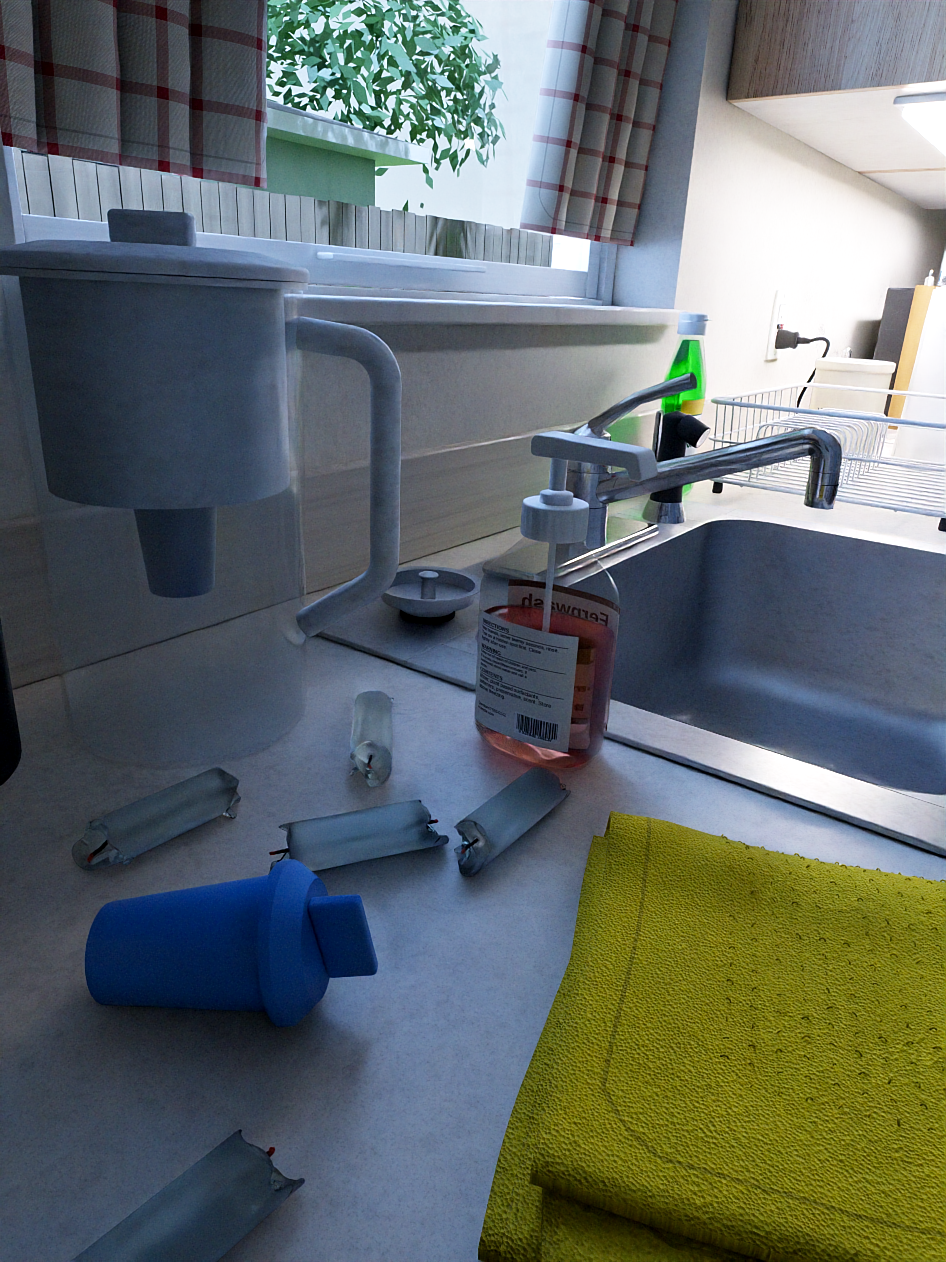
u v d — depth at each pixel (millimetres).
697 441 936
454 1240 231
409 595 662
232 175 648
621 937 309
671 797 442
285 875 288
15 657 517
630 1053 263
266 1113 264
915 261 2281
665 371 1202
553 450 418
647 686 940
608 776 459
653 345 1152
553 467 426
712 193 1184
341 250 808
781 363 1600
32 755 453
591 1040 267
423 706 527
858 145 1407
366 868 377
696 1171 227
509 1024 300
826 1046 272
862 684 979
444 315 756
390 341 741
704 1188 223
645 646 913
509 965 326
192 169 646
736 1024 279
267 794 428
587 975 291
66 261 349
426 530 815
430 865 381
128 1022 293
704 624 1035
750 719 961
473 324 796
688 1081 255
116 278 352
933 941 317
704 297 1247
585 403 1042
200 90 623
